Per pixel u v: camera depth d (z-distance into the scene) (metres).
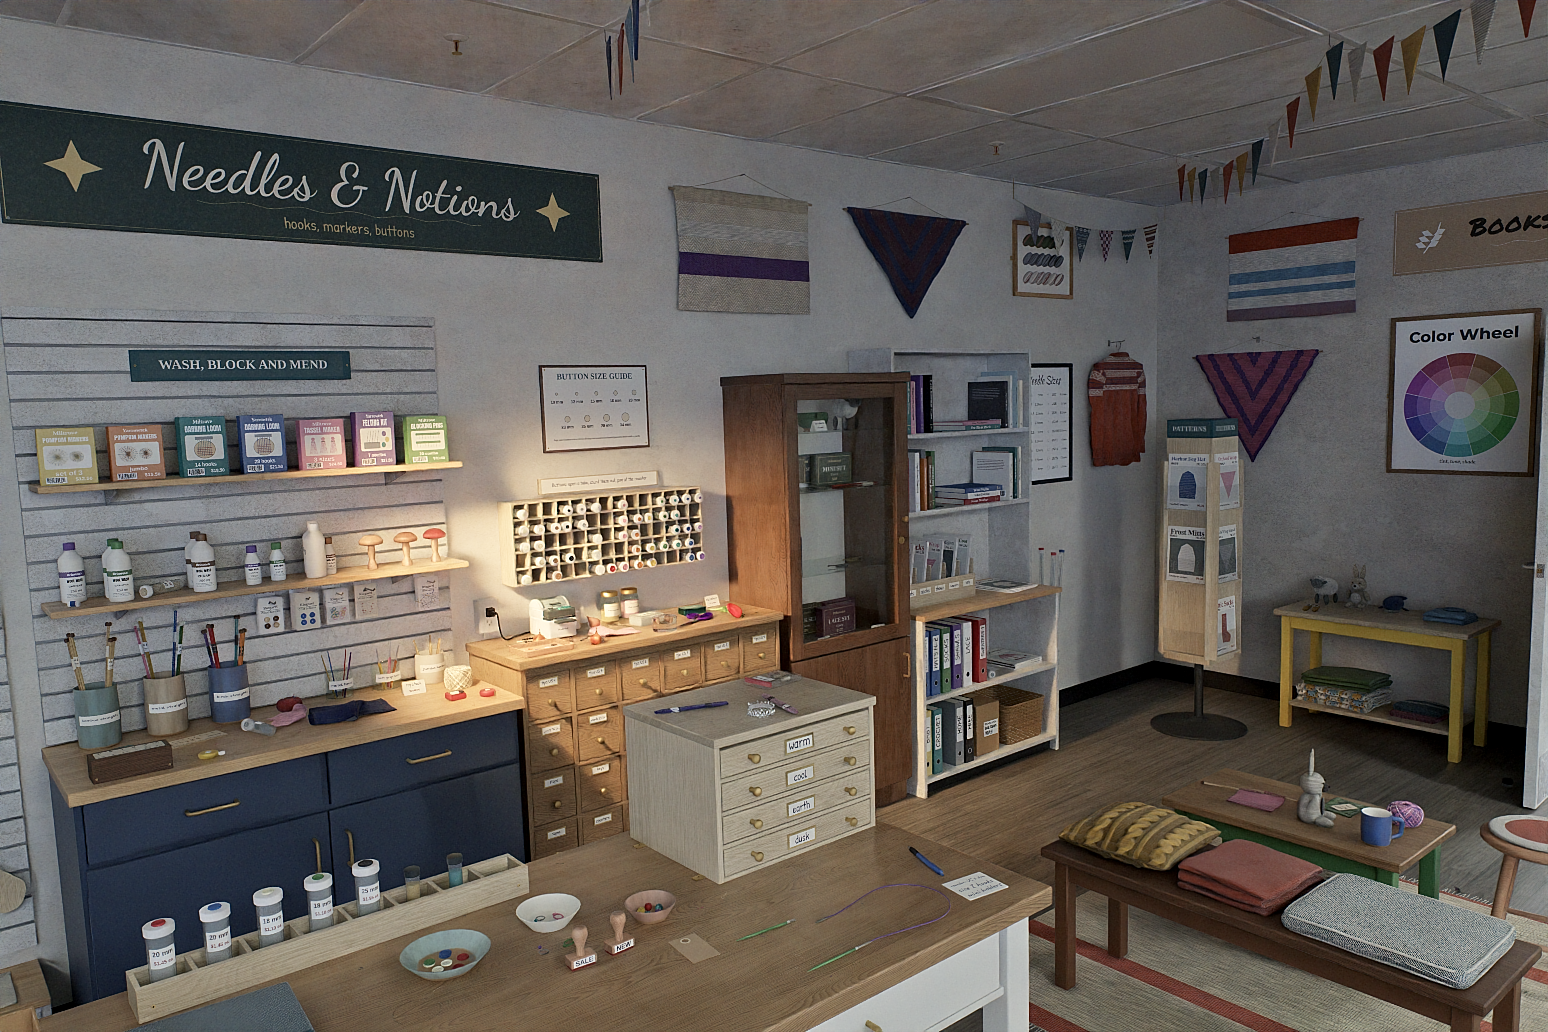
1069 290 5.964
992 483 5.432
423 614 3.744
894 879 1.991
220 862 2.934
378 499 3.619
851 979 1.653
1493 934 2.554
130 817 2.789
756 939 1.784
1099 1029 3.051
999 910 1.860
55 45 2.990
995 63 3.570
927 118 4.266
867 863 2.063
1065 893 3.219
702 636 4.040
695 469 4.457
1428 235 5.383
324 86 3.443
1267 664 6.226
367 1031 1.552
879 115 4.200
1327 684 5.587
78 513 3.081
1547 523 4.375
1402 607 5.487
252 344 3.341
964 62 3.559
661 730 2.091
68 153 3.015
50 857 3.110
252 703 3.410
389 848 3.230
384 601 3.655
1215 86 3.927
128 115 3.111
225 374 3.288
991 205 5.519
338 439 3.367
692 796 2.030
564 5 2.949
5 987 2.935
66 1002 3.159
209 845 2.913
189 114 3.208
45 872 3.104
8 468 2.986
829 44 3.339
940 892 1.929
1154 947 3.490
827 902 1.908
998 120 4.322
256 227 3.333
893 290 5.114
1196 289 6.344
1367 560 5.756
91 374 3.079
